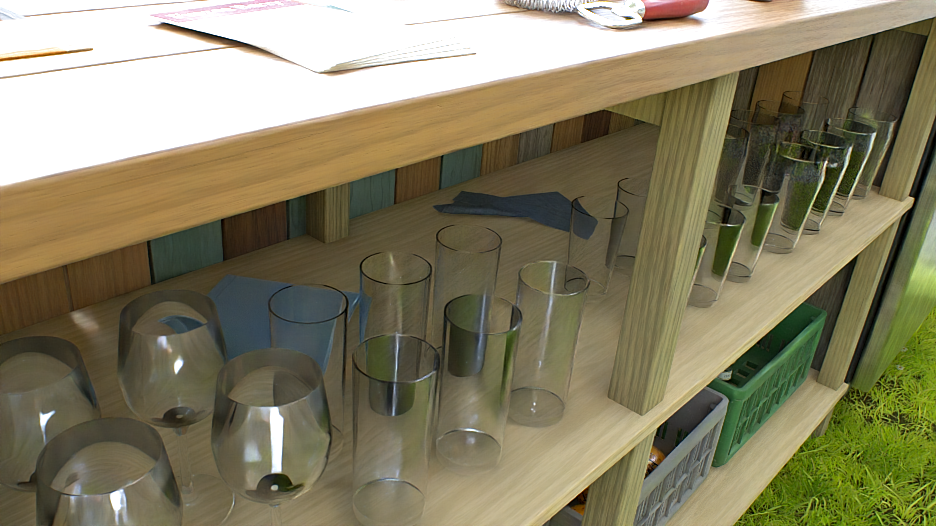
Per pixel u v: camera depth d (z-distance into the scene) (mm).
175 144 288
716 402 1292
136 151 279
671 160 705
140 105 325
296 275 1011
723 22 633
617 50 499
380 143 361
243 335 862
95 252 276
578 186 1368
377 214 1197
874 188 1491
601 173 1435
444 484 700
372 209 1206
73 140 284
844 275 1596
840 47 1479
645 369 790
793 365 1530
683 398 852
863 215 1361
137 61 386
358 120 346
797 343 1458
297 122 323
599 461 743
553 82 444
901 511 1510
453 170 1316
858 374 1689
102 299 920
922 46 1385
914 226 1530
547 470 726
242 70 385
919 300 1784
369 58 411
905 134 1402
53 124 297
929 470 1621
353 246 1096
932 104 1358
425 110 375
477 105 402
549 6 594
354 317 933
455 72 414
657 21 609
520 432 772
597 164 1476
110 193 272
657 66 526
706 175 709
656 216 732
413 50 436
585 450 756
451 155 1299
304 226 1116
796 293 1080
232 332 866
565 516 1032
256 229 1054
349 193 1096
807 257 1187
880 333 1633
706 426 1217
